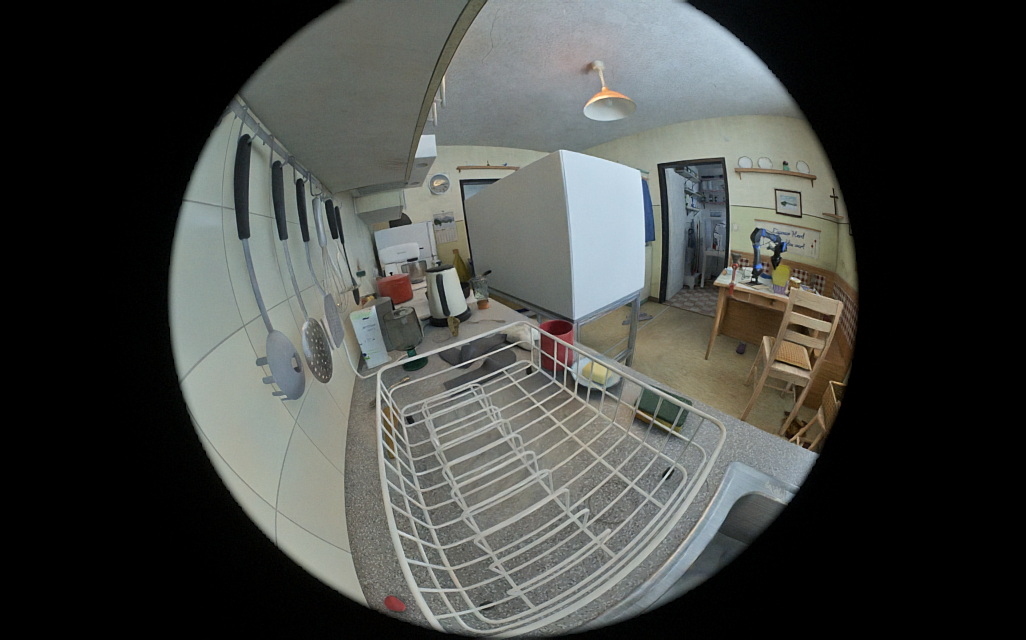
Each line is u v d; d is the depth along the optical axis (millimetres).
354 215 1054
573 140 2725
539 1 410
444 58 183
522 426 340
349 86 169
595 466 243
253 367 130
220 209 82
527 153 3087
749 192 1330
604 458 252
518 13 514
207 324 66
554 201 966
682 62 665
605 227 1067
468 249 2993
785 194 920
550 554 132
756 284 1038
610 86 1273
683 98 1159
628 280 1289
